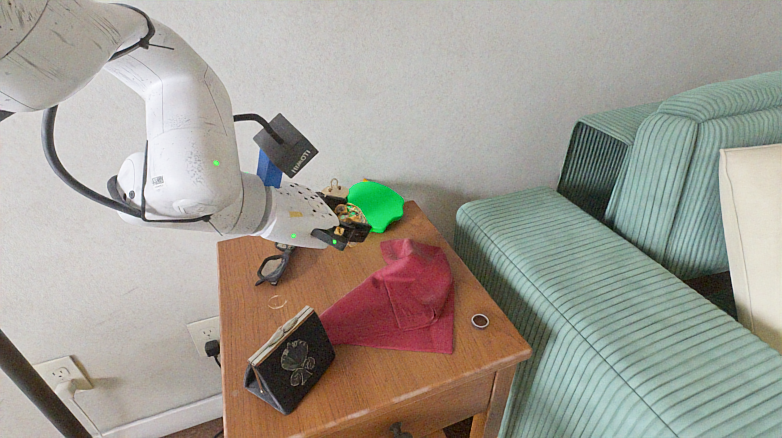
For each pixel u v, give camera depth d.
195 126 0.351
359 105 0.780
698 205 0.708
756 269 0.640
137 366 0.916
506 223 0.807
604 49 0.926
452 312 0.634
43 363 0.820
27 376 0.484
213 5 0.610
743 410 0.489
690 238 0.743
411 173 0.911
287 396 0.498
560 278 0.677
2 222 0.660
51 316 0.777
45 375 0.836
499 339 0.595
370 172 0.869
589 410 0.591
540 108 0.949
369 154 0.845
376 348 0.581
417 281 0.673
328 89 0.741
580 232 0.780
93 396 0.915
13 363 0.467
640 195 0.751
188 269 0.832
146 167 0.359
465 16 0.763
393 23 0.721
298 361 0.509
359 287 0.668
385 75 0.767
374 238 0.793
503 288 0.751
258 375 0.478
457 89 0.840
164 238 0.778
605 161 1.011
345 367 0.556
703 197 0.700
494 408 0.663
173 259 0.808
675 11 0.943
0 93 0.216
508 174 1.025
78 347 0.835
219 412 1.083
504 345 0.586
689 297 0.640
